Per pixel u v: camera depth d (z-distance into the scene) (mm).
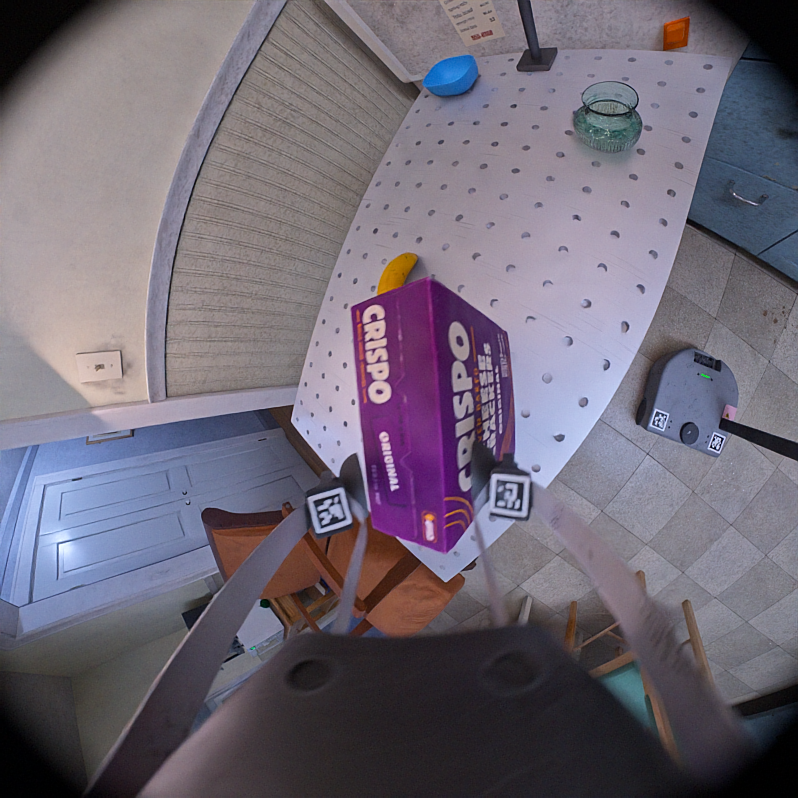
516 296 277
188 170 244
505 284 283
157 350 404
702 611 389
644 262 173
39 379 180
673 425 500
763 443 199
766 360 293
